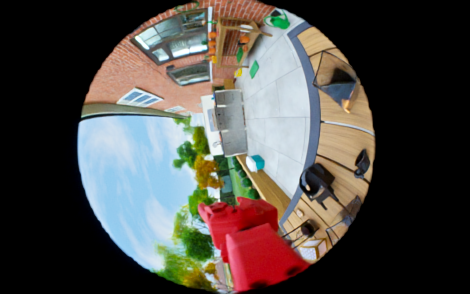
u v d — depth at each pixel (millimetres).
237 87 2611
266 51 793
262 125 1675
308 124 664
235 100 2342
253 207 59
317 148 154
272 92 1105
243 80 1997
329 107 97
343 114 65
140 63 726
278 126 1191
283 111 1006
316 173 128
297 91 673
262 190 1365
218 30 508
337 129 89
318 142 150
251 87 1704
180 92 3131
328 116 106
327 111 106
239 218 54
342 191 63
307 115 649
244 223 52
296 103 750
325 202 106
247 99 2099
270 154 1559
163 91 2498
